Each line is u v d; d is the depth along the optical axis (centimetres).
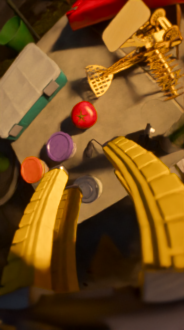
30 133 39.6
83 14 24.2
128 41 20.8
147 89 27.3
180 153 25.4
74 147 31.3
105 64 30.5
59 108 35.7
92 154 32.5
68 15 25.4
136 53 24.3
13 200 153.6
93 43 31.5
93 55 31.6
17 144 41.8
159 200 5.0
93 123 29.1
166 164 26.5
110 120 30.6
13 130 35.6
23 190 146.7
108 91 30.6
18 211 151.0
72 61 33.9
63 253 8.8
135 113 28.5
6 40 130.0
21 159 41.2
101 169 31.8
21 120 35.6
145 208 5.2
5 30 123.6
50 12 130.7
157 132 27.0
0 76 159.8
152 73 26.6
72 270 8.2
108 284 112.5
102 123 31.4
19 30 111.7
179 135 15.9
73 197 13.1
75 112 27.8
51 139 30.9
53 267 8.1
